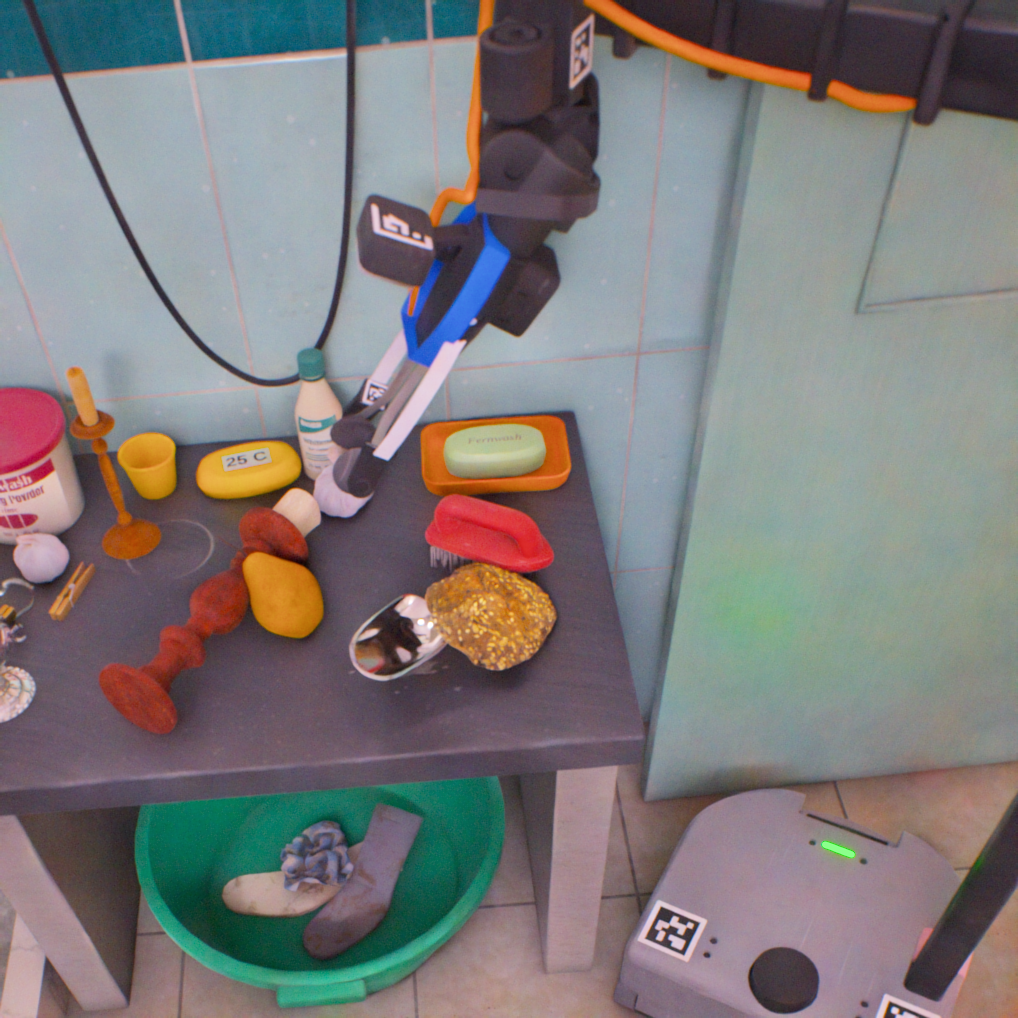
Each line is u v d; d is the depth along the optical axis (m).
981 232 0.958
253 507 1.181
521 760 0.993
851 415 1.094
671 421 1.260
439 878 1.523
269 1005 1.451
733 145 1.028
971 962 1.424
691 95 0.992
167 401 1.206
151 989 1.475
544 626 1.023
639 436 1.273
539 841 1.370
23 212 1.042
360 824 1.584
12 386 1.183
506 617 1.006
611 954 1.462
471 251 0.766
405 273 0.758
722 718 1.450
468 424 1.205
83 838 1.329
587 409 1.242
